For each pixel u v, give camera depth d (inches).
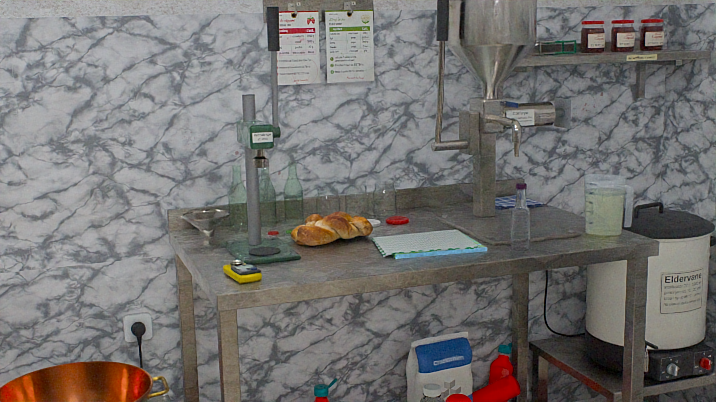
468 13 95.14
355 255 89.66
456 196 113.98
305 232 92.70
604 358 110.78
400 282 83.34
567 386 126.10
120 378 94.89
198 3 100.32
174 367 106.61
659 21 112.25
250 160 91.39
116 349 103.93
